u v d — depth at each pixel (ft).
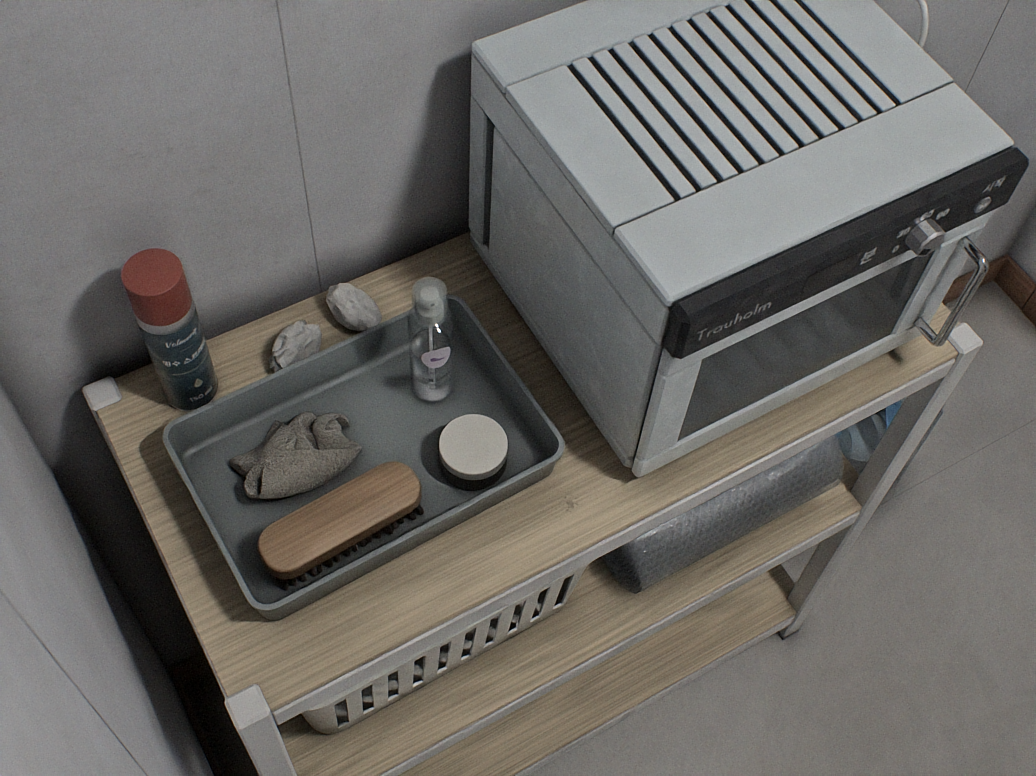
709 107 3.275
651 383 3.255
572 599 4.681
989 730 5.976
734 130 3.285
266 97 3.298
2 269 3.286
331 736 4.364
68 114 3.006
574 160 3.151
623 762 5.809
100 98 3.019
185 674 5.813
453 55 3.545
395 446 3.710
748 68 3.358
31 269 3.340
